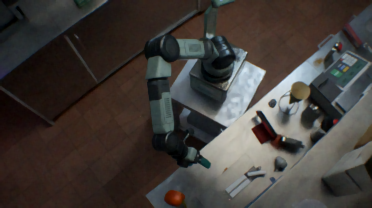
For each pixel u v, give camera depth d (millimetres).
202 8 2562
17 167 2302
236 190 1274
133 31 2191
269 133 1369
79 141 2364
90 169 2293
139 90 2490
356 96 1352
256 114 1461
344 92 1359
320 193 817
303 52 2579
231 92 1680
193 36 2641
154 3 2126
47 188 2248
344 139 863
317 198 812
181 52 1075
